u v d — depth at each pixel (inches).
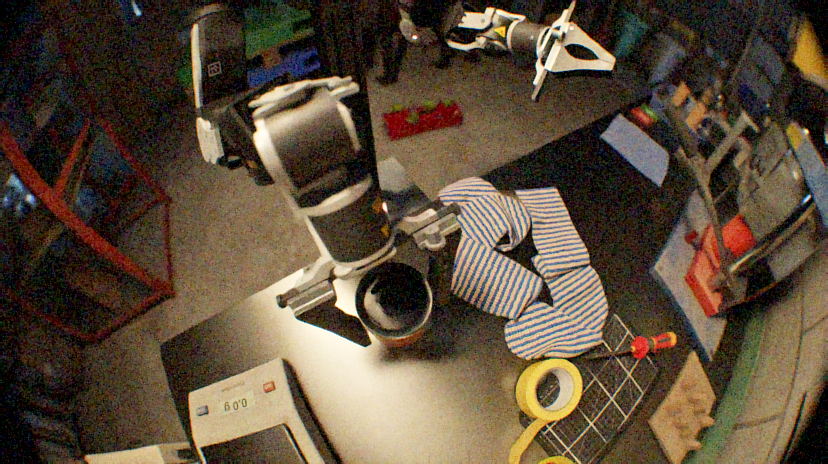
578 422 10.69
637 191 19.21
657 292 14.46
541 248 15.96
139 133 75.40
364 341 10.13
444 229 9.58
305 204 7.40
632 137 23.16
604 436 9.93
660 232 17.05
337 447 10.54
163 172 63.08
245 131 6.85
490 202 17.28
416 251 16.37
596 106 79.82
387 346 13.51
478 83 81.49
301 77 61.04
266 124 5.82
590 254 16.19
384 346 13.50
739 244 10.83
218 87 10.36
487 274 15.40
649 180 20.00
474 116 71.88
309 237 52.28
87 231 22.03
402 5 17.10
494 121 71.04
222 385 10.73
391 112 66.35
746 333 10.78
